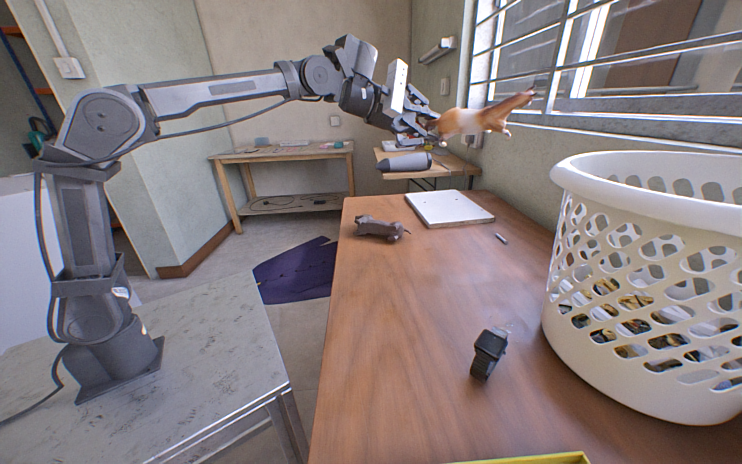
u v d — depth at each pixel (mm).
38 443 332
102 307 349
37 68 2106
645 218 224
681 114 514
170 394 383
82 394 383
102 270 352
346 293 507
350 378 349
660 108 549
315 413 311
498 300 474
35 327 933
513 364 359
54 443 331
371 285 527
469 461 251
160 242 1702
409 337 407
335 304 480
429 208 854
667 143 448
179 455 334
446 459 267
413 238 703
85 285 329
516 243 658
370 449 277
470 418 300
